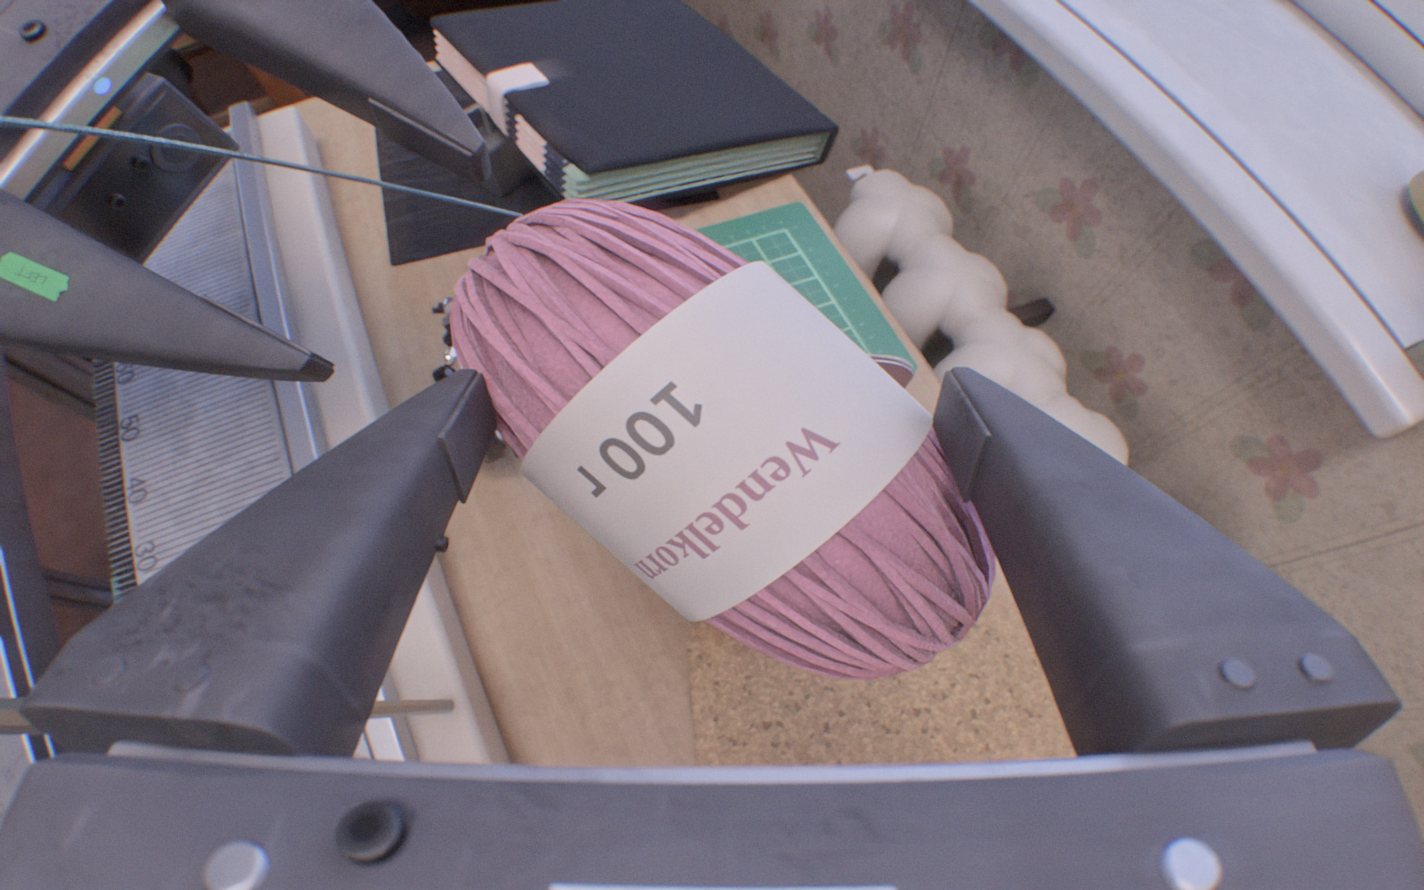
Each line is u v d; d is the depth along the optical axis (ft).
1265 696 0.236
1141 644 0.263
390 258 1.566
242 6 0.442
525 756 1.174
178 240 1.382
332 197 1.648
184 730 0.245
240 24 0.446
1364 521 1.204
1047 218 1.729
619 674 1.224
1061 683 0.309
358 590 0.310
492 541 1.316
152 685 0.248
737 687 1.202
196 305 0.447
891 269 2.134
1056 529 0.327
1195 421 1.554
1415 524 1.091
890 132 2.212
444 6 5.540
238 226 1.390
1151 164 1.212
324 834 0.196
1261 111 1.197
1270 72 1.253
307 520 0.332
